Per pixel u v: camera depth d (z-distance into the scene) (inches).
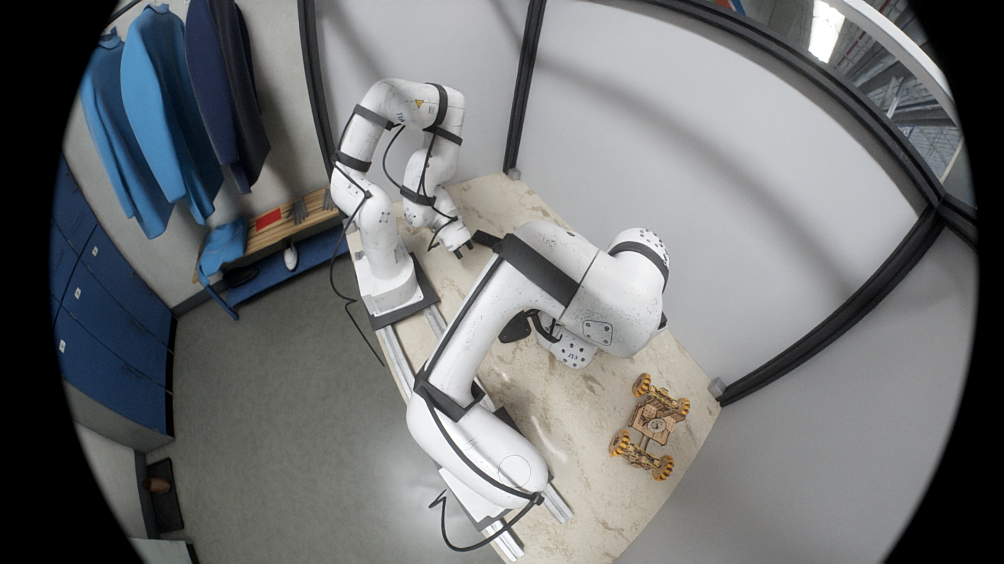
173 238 28.79
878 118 4.56
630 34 19.09
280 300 50.23
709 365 24.46
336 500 29.16
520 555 12.41
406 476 35.48
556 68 28.22
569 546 13.76
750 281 18.50
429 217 22.17
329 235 59.15
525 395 21.86
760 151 14.43
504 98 33.92
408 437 40.03
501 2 23.07
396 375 20.94
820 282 12.46
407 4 18.27
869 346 6.59
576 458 18.71
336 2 14.14
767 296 17.24
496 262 9.10
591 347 16.78
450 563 26.84
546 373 23.46
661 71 18.67
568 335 17.23
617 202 29.21
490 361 23.42
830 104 7.95
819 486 4.67
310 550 21.22
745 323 19.75
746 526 7.05
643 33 18.04
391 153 29.77
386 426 40.34
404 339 23.22
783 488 6.94
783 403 12.93
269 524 20.96
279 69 30.59
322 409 38.82
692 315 25.13
